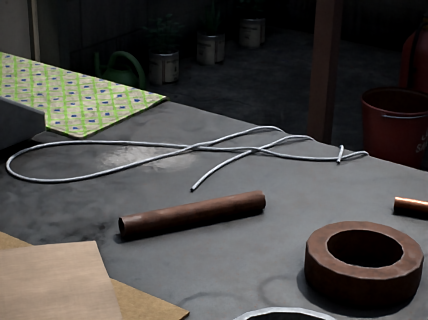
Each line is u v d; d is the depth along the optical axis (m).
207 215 0.909
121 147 1.089
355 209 0.952
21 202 0.948
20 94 1.240
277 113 3.448
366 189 0.997
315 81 2.649
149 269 0.829
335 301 0.787
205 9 3.896
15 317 0.733
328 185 1.005
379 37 4.276
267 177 1.020
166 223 0.891
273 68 3.958
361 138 3.237
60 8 3.291
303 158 1.066
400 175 1.034
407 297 0.791
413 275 0.786
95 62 3.507
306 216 0.934
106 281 0.784
